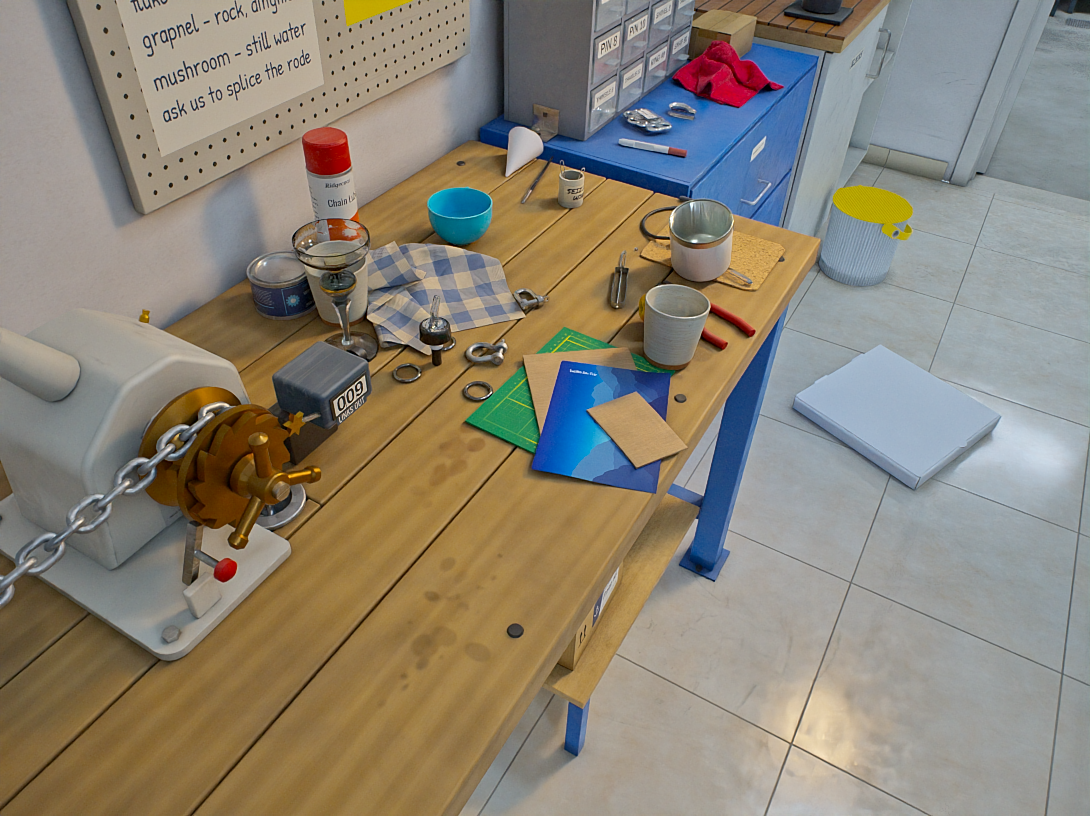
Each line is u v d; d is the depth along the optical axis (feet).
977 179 11.556
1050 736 5.402
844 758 5.248
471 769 2.326
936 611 6.107
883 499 6.935
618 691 5.546
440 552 2.885
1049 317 9.045
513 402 3.475
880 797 5.070
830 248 9.371
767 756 5.242
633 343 3.828
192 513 2.537
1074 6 17.640
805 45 6.947
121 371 2.550
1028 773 5.212
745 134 5.682
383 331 3.757
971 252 10.041
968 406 7.622
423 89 4.917
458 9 4.804
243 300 3.992
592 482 3.159
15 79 2.904
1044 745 5.354
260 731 2.387
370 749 2.352
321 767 2.309
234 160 3.770
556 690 4.837
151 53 3.227
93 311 2.833
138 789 2.250
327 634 2.629
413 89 4.835
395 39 4.425
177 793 2.245
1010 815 5.013
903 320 8.915
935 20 10.457
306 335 3.796
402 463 3.205
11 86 2.901
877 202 9.168
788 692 5.580
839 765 5.213
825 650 5.835
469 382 3.583
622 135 5.488
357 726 2.402
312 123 4.113
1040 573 6.401
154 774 2.282
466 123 5.437
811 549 6.511
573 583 2.804
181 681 2.492
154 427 2.517
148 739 2.355
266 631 2.630
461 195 4.487
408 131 4.934
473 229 4.281
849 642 5.886
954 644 5.901
